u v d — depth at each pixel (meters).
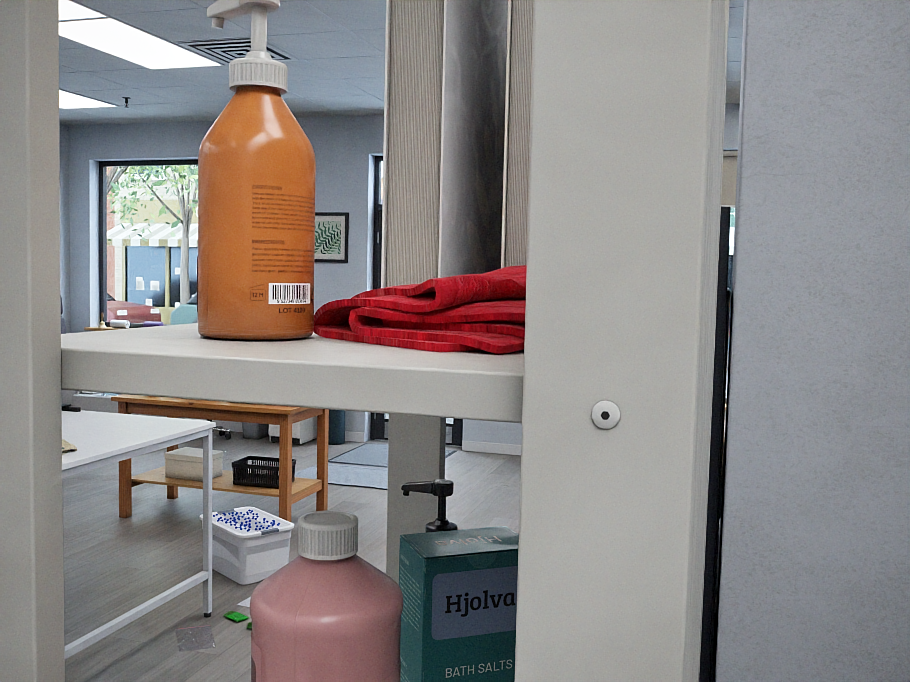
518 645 0.334
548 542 0.328
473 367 0.365
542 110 0.318
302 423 8.022
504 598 0.643
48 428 0.404
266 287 0.468
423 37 0.676
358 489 6.443
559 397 0.323
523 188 0.671
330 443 8.069
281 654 0.465
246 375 0.383
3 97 0.387
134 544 5.035
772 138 1.033
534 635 0.332
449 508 5.979
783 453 1.051
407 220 0.689
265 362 0.380
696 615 0.614
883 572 1.027
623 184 0.312
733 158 7.194
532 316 0.324
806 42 1.016
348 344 0.466
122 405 5.510
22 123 0.385
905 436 1.011
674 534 0.314
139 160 8.920
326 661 0.462
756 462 1.061
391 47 0.685
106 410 7.981
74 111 8.168
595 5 0.311
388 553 1.001
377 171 8.185
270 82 0.477
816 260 1.027
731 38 5.190
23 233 0.388
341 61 6.002
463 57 0.704
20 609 0.402
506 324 0.452
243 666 3.520
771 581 1.064
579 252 0.318
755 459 1.061
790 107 1.025
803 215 1.028
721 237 1.123
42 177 0.394
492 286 0.474
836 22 1.005
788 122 1.027
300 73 6.396
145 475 5.691
